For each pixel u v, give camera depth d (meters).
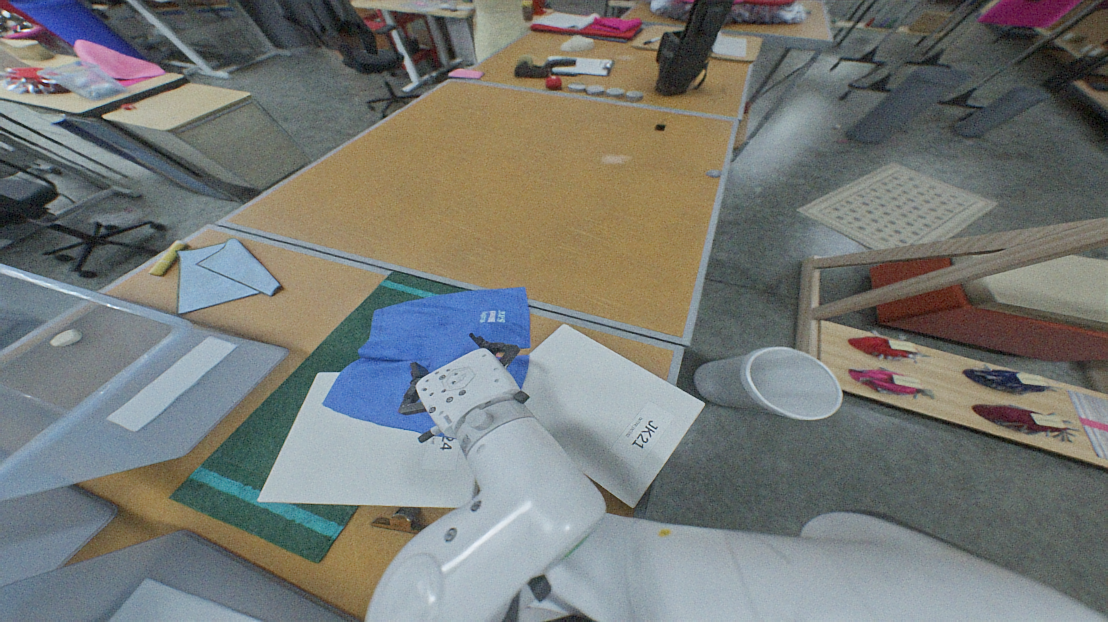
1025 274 1.138
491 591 0.136
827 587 0.104
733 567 0.118
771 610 0.102
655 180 0.735
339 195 0.687
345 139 2.392
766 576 0.112
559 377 0.431
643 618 0.138
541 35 1.335
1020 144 2.490
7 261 1.639
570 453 0.376
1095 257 1.767
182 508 0.355
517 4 1.283
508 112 0.924
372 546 0.338
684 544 0.133
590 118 0.909
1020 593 0.092
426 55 3.044
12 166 1.309
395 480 0.344
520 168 0.756
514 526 0.153
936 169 2.265
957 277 0.901
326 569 0.326
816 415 0.860
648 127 0.883
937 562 0.107
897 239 1.823
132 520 0.348
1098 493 1.094
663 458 0.374
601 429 0.392
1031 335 1.183
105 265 1.633
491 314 0.496
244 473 0.373
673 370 0.460
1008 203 2.044
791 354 0.993
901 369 1.250
